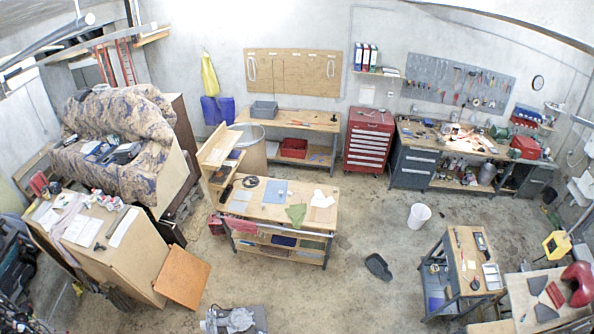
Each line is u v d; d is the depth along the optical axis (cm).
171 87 383.3
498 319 146.7
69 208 170.2
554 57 192.6
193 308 203.0
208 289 225.3
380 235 277.0
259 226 223.9
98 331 164.0
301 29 286.3
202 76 352.4
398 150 318.4
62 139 235.5
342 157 399.8
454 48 248.9
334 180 358.8
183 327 188.4
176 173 256.3
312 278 237.5
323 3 259.2
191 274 222.6
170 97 277.5
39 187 180.0
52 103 364.2
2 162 208.8
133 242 167.3
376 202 320.6
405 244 263.1
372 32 268.2
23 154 252.8
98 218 168.4
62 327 152.1
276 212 207.7
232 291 225.1
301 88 338.2
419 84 289.4
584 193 193.9
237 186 234.1
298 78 329.5
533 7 41.3
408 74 288.2
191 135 324.8
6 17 66.5
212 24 302.1
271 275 241.2
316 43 294.2
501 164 307.8
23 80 229.4
